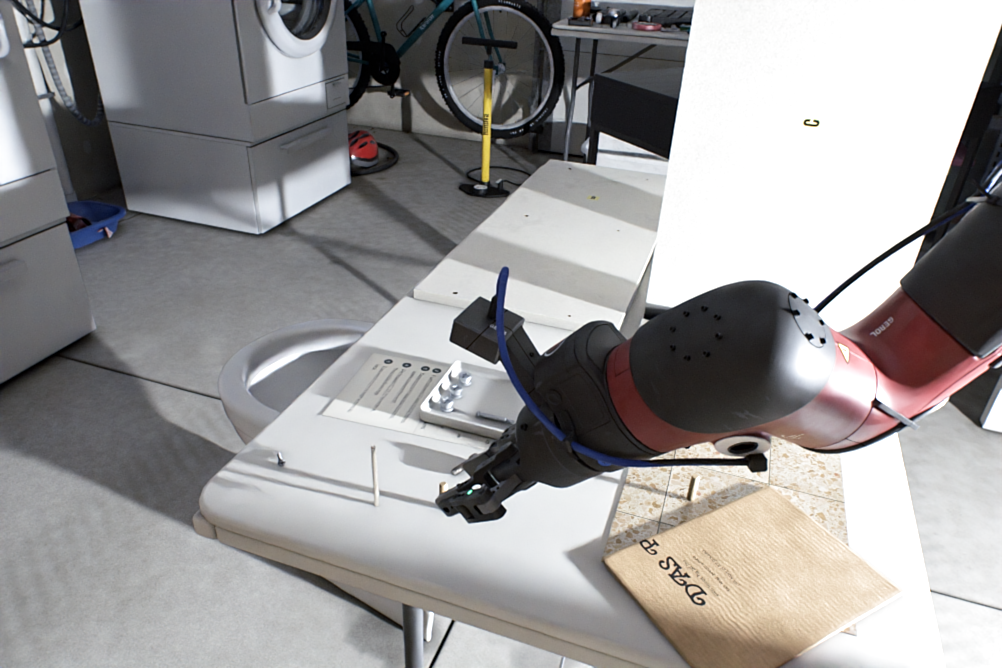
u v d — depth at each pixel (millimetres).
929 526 1562
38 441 1693
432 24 3860
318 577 1380
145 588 1343
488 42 3007
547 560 632
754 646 560
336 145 3138
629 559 630
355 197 3209
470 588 603
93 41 2610
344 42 2996
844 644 569
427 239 2828
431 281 1066
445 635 1286
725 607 590
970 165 2043
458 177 3508
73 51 2868
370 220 2978
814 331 425
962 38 722
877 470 755
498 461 585
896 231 827
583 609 589
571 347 499
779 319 415
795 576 621
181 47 2496
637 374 463
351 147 3507
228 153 2641
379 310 2311
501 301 505
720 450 483
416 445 762
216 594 1338
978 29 714
